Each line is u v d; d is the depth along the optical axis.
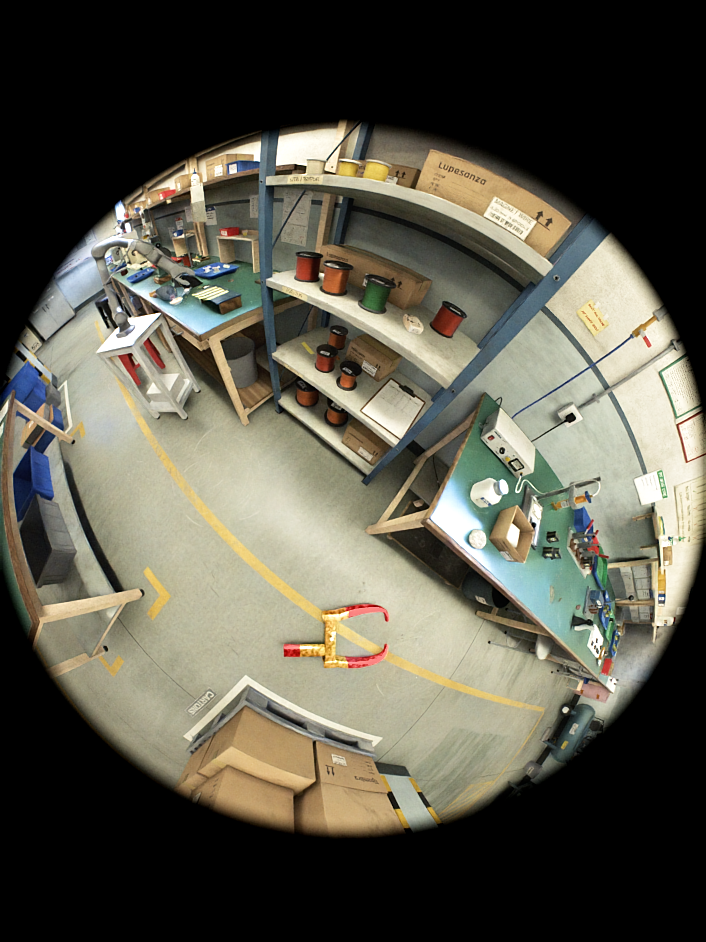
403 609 1.074
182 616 0.770
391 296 0.529
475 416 0.674
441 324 0.514
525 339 0.478
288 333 1.241
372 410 0.831
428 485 1.169
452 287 0.507
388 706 0.816
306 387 1.076
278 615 0.921
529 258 0.137
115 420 0.973
